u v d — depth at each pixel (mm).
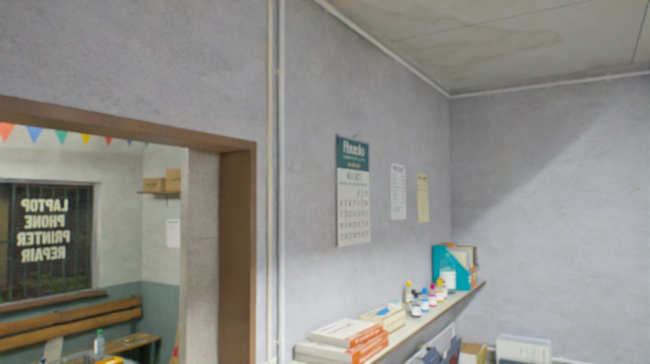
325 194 1736
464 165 3214
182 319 1309
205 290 1366
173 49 1119
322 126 1731
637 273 2660
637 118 2690
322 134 1729
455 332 3200
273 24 1479
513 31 2180
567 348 2833
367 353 1508
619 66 2733
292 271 1532
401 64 2482
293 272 1537
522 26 2119
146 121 1039
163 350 4797
